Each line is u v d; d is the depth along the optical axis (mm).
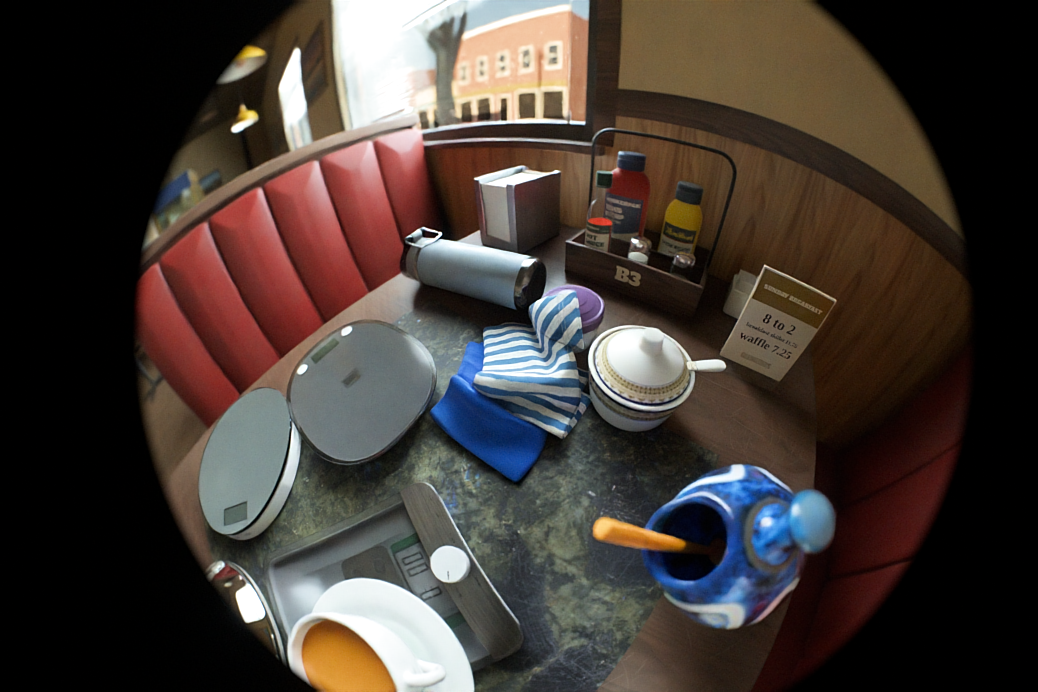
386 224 763
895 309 286
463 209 902
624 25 313
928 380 251
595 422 288
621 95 418
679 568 172
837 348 423
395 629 115
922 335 246
